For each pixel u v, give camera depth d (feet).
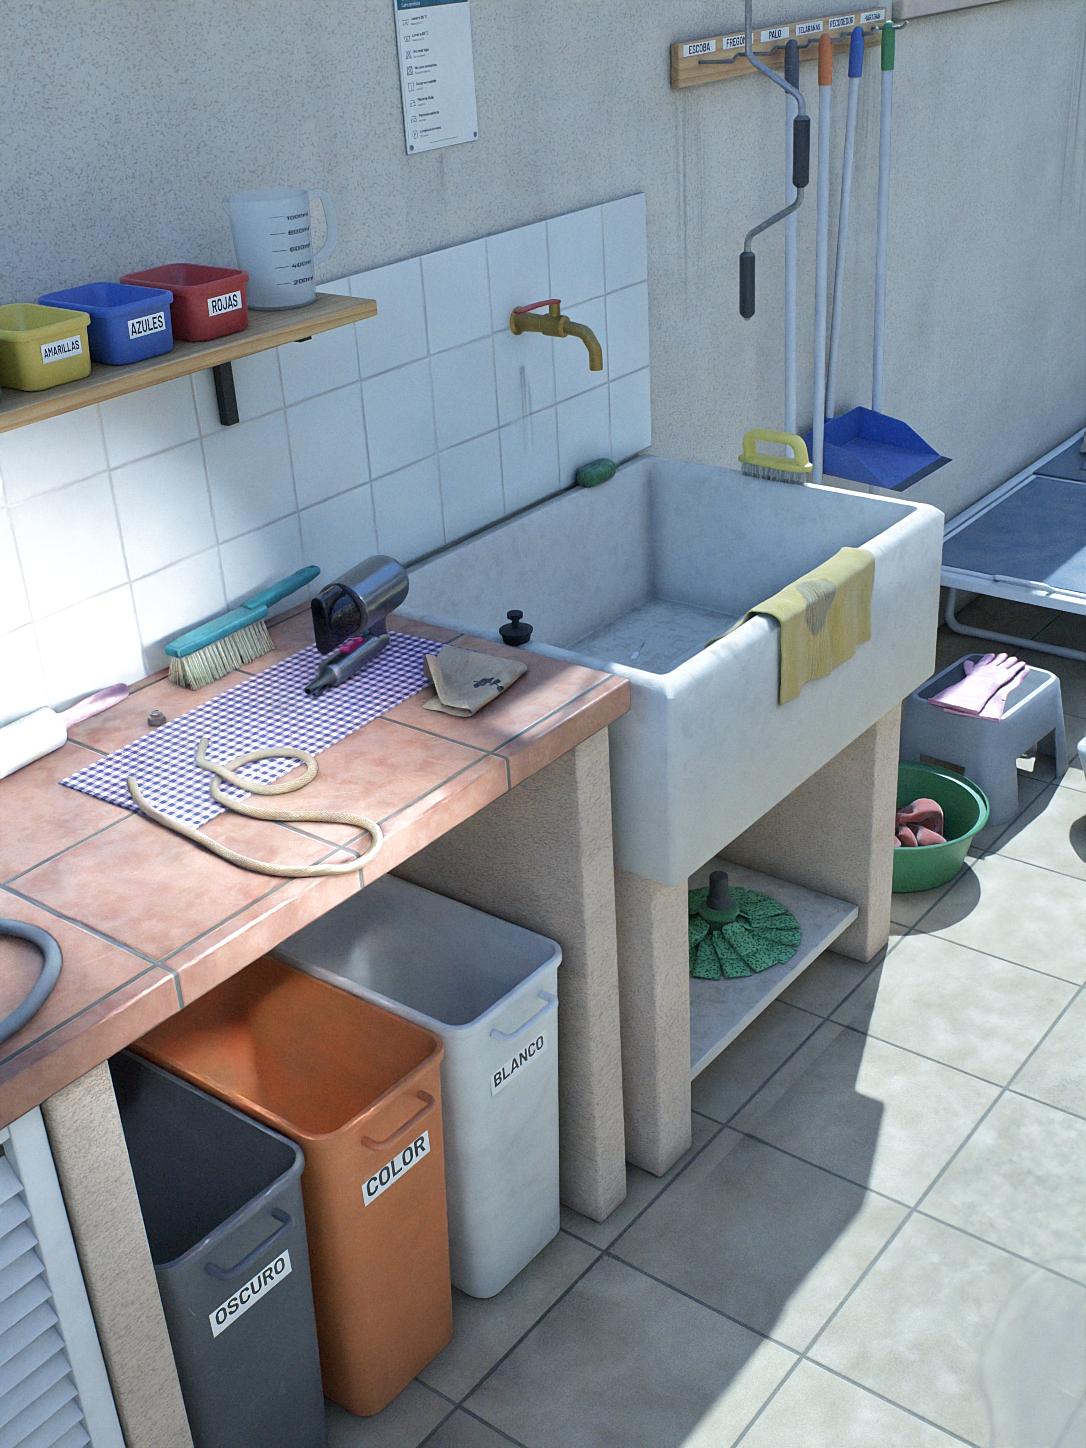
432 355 7.930
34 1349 5.141
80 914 5.322
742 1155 8.275
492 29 7.743
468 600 8.411
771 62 9.619
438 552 8.373
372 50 7.168
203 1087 6.486
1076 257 14.400
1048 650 13.333
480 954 7.534
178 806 5.918
